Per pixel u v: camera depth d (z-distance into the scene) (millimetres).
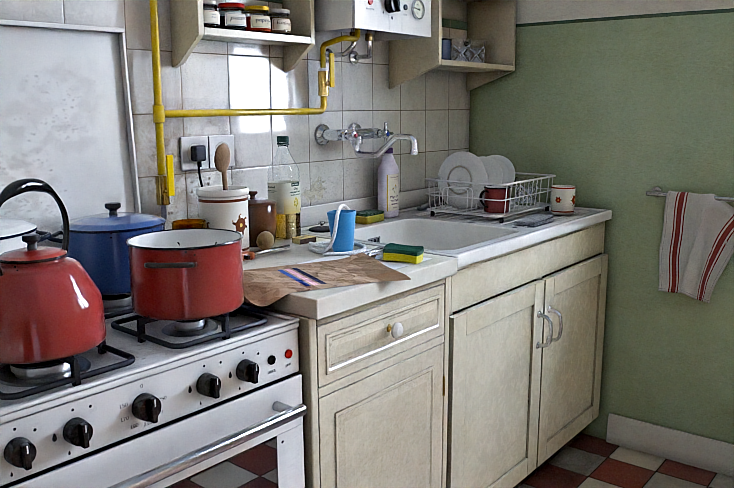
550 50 2558
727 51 2185
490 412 1967
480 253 1801
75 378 1027
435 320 1687
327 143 2204
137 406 1081
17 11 1443
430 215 2425
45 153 1472
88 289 1068
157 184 1700
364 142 2338
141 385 1099
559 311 2247
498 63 2664
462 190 2386
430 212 2492
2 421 931
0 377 1058
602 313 2516
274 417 1244
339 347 1425
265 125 2002
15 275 1007
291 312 1381
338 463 1461
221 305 1234
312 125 2145
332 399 1430
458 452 1840
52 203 1488
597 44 2445
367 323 1485
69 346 1026
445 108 2675
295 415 1274
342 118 2244
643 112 2379
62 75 1492
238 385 1254
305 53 1978
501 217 2239
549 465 2450
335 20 1949
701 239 2212
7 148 1411
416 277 1572
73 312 1028
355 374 1478
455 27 2662
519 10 2611
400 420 1617
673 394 2446
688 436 2420
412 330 1618
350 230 1743
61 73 1490
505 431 2051
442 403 1754
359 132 2175
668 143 2342
